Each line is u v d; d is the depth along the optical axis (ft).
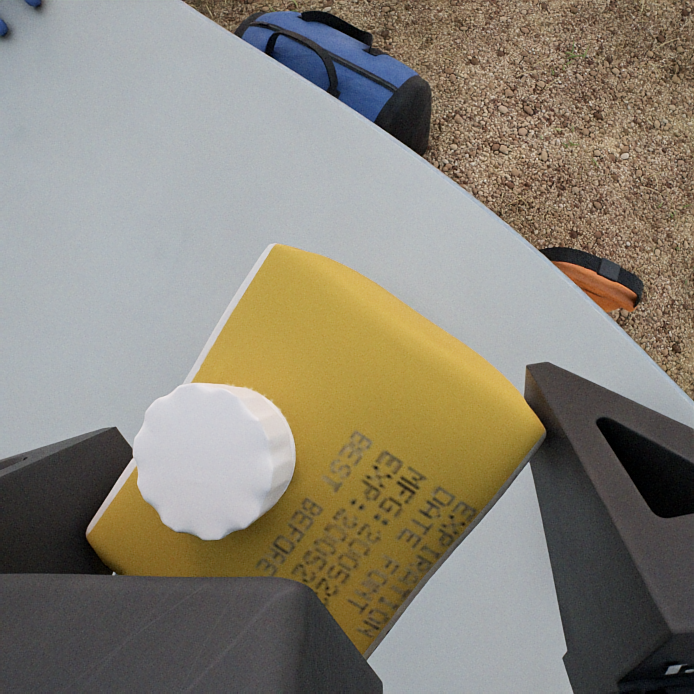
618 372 0.783
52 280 0.873
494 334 0.804
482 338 0.805
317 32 2.638
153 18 0.884
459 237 0.815
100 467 0.233
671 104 3.120
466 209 0.816
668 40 3.140
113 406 0.851
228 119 0.857
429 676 0.785
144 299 0.854
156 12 0.884
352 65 2.571
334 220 0.832
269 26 2.654
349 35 2.888
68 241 0.874
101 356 0.857
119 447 0.255
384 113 2.594
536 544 0.782
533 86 3.209
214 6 3.442
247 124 0.854
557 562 0.197
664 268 3.083
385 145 0.831
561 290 0.797
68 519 0.199
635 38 3.161
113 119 0.879
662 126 3.119
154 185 0.863
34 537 0.176
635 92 3.145
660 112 3.124
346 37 2.699
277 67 0.855
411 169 0.826
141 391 0.847
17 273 0.882
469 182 3.219
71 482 0.207
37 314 0.873
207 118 0.861
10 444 0.868
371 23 3.328
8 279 0.883
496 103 3.226
